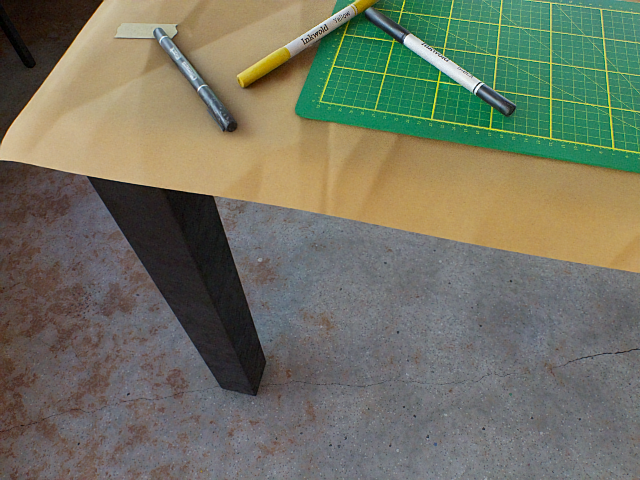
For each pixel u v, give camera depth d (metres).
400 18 0.507
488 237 0.388
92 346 1.276
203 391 1.210
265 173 0.416
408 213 0.398
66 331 1.300
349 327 1.293
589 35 0.487
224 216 1.490
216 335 0.868
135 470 1.117
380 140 0.421
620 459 1.112
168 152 0.428
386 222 0.400
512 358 1.241
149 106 0.448
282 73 0.469
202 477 1.107
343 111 0.436
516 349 1.253
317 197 0.410
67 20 2.033
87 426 1.170
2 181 1.578
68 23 2.022
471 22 0.502
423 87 0.451
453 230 0.392
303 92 0.450
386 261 1.397
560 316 1.299
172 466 1.120
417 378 1.218
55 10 2.072
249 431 1.158
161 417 1.178
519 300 1.326
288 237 1.446
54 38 1.970
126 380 1.227
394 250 1.416
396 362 1.240
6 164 1.616
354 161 0.409
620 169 0.398
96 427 1.168
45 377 1.235
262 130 0.429
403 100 0.442
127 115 0.442
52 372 1.241
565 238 0.381
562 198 0.385
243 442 1.145
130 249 1.433
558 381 1.208
